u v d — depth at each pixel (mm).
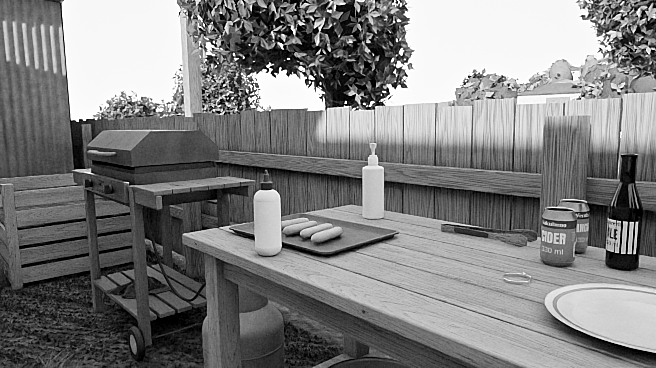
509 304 788
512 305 783
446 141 1761
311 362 2095
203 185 1997
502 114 1585
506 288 862
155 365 2087
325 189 2307
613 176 1352
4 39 4337
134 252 2084
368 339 881
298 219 1356
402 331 740
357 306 812
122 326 2480
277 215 1080
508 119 1571
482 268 980
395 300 813
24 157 4527
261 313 1763
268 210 1066
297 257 1078
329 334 2367
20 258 3069
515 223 1589
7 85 4387
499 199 1624
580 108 1400
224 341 1307
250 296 1739
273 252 1084
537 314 746
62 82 4679
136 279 2099
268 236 1074
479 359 639
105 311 2698
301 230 1283
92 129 5111
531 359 607
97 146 2420
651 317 716
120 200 2112
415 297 825
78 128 5527
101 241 3385
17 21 4381
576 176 1314
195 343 2278
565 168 1319
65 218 3218
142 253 2081
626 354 615
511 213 1607
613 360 601
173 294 2405
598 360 601
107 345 2269
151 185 2021
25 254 3083
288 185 2532
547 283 885
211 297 1306
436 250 1119
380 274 951
